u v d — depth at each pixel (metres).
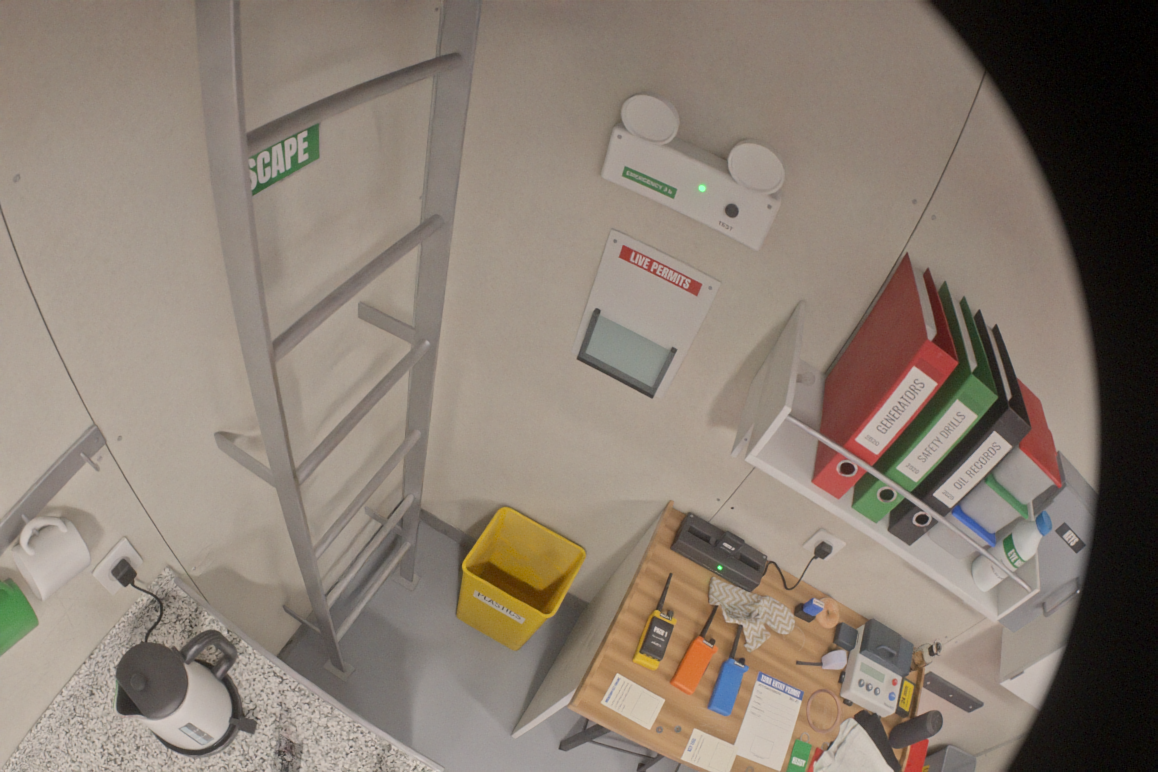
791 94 0.652
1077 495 0.573
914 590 1.097
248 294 0.597
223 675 0.882
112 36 0.403
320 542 1.174
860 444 0.683
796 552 1.275
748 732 1.067
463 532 2.100
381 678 1.837
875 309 0.762
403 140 1.000
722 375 1.091
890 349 0.644
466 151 1.059
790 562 1.308
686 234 0.936
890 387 0.603
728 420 1.154
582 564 1.831
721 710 1.083
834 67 0.575
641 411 1.279
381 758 0.884
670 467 1.342
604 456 1.445
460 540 2.150
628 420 1.319
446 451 1.810
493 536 1.882
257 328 0.633
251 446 1.086
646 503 1.473
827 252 0.793
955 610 1.036
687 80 0.737
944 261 0.652
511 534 1.860
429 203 0.905
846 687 1.101
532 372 1.387
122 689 0.719
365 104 0.844
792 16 0.557
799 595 1.288
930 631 1.131
